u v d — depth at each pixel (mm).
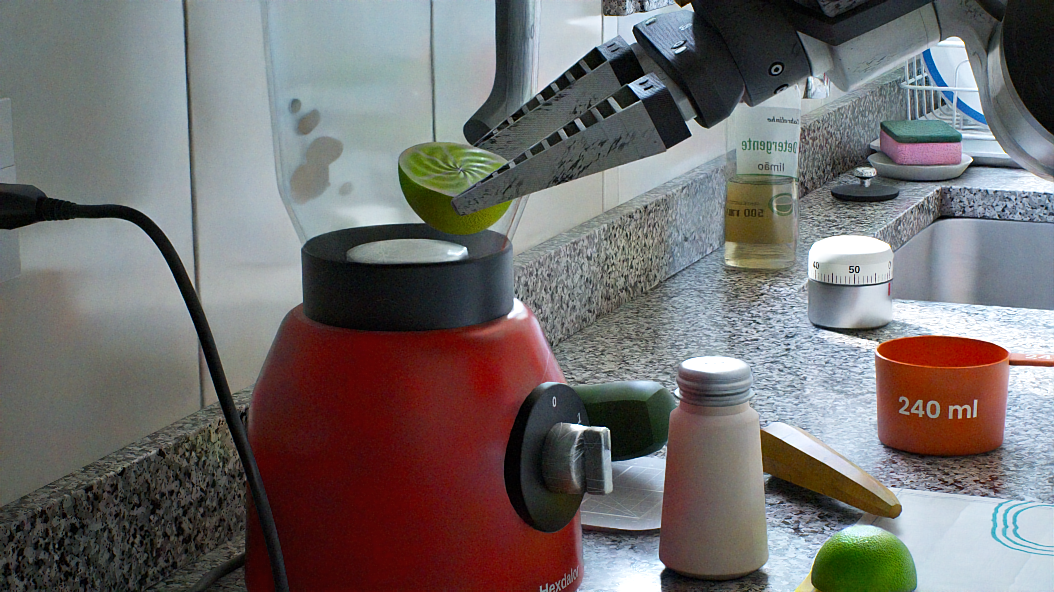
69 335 1170
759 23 1017
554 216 1746
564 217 1764
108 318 1201
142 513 1208
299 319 1148
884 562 1186
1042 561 1239
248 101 1316
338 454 1108
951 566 1233
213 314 1298
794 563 1245
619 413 1366
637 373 1634
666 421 1368
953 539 1277
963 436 1425
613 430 1369
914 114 2662
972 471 1401
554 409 1140
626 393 1370
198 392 1289
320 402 1115
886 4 995
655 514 1317
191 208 1269
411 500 1105
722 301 1846
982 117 2481
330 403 1112
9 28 1106
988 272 2329
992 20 1023
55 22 1140
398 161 1048
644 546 1275
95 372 1194
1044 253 2303
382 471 1104
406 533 1108
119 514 1188
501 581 1125
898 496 1353
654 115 985
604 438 1126
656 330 1755
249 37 1312
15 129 1116
